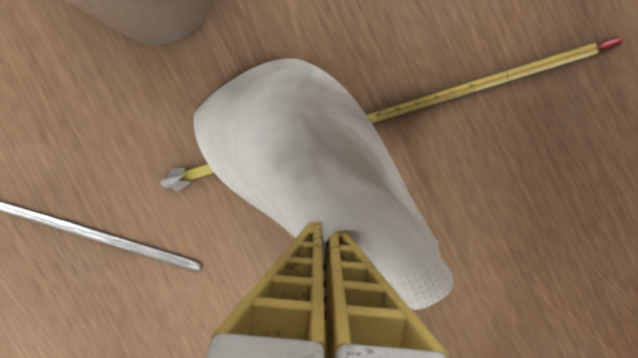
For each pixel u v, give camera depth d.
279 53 0.287
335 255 0.118
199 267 0.292
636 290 0.298
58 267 0.295
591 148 0.291
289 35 0.286
